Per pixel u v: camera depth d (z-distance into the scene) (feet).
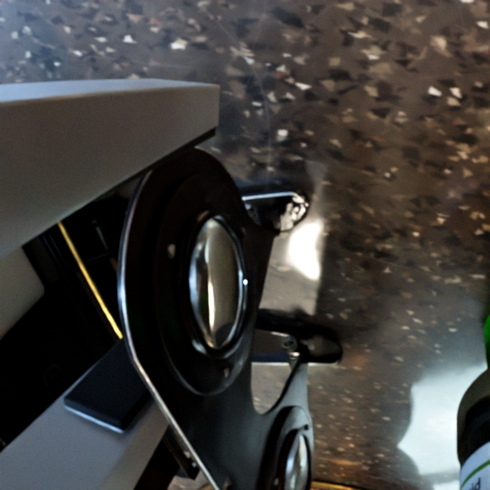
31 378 0.358
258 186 0.370
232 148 0.357
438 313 0.389
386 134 0.315
